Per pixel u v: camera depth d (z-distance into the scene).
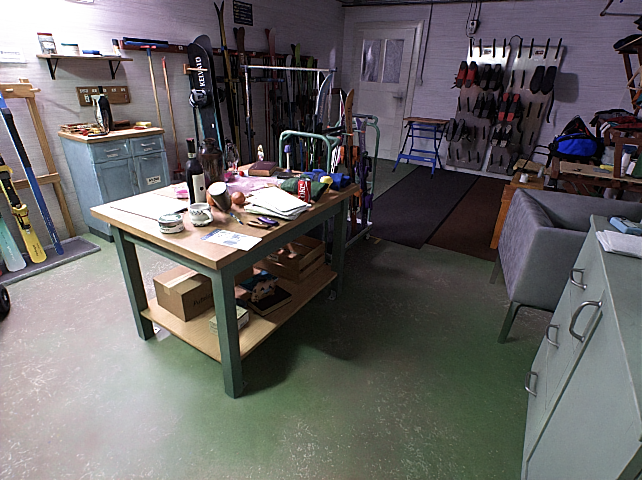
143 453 1.332
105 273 2.439
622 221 1.238
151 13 2.967
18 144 2.308
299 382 1.660
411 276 2.557
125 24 2.819
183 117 3.495
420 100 5.281
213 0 3.431
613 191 3.155
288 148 2.104
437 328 2.048
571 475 0.807
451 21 4.707
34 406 1.493
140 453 1.331
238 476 1.270
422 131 5.430
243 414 1.496
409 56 5.110
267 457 1.336
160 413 1.486
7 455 1.306
